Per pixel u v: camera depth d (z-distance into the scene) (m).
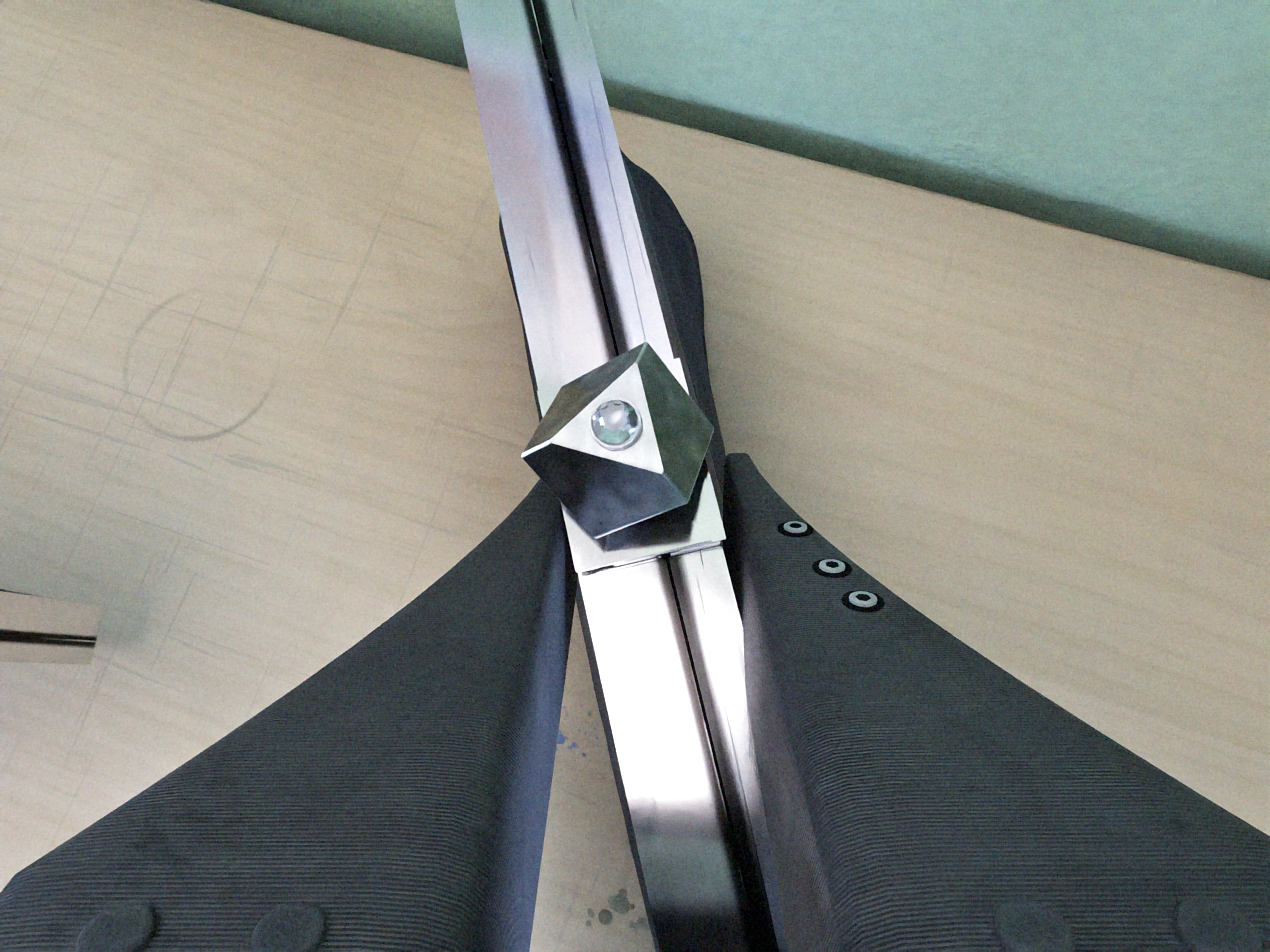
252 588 0.309
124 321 0.335
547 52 0.130
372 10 0.357
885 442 0.304
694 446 0.100
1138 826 0.062
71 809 0.296
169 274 0.338
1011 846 0.060
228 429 0.323
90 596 0.312
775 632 0.088
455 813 0.065
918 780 0.066
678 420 0.100
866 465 0.303
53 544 0.318
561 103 0.128
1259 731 0.275
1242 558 0.287
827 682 0.079
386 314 0.328
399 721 0.075
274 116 0.351
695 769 0.107
